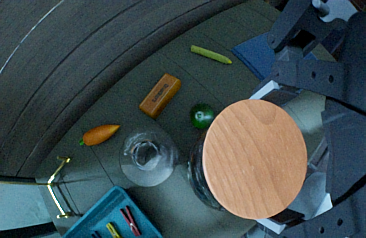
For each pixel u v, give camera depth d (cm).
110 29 33.0
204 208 31.4
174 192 33.7
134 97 40.4
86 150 41.3
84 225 37.1
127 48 41.9
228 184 7.9
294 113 29.1
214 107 34.8
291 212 6.8
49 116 42.3
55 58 29.8
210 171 8.3
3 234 25.7
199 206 31.8
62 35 26.2
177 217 32.5
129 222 33.6
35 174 46.2
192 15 42.6
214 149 8.4
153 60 41.3
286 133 7.4
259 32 34.5
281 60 5.9
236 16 37.4
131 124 39.1
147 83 40.1
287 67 5.1
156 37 44.3
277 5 55.6
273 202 7.0
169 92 35.0
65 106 45.2
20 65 24.0
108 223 34.8
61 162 43.3
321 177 41.0
